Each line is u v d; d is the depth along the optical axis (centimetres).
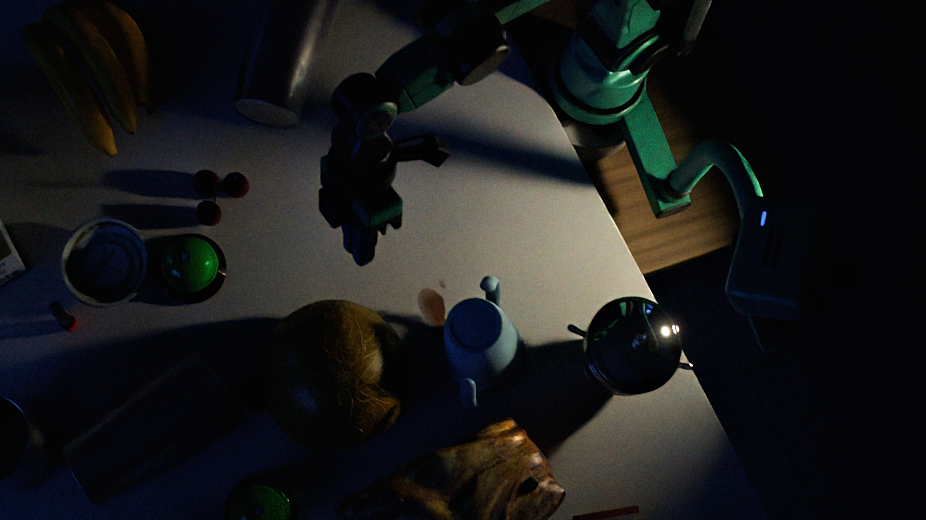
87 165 122.7
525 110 130.1
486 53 89.6
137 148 123.9
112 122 124.3
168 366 118.2
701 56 144.0
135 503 114.2
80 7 120.9
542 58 136.3
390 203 95.5
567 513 118.9
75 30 117.1
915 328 209.6
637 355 112.9
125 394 116.9
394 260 123.9
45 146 122.8
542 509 106.3
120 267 119.4
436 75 90.1
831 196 214.5
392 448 118.7
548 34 142.3
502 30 91.8
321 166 98.3
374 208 95.0
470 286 124.1
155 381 111.1
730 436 200.1
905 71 223.9
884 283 211.2
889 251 213.0
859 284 210.5
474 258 124.9
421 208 125.7
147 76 120.7
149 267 118.4
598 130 134.4
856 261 90.8
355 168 92.4
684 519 120.1
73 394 116.3
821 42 223.2
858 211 214.4
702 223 138.1
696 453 122.1
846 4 226.3
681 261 136.6
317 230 123.8
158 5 128.5
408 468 106.2
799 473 199.8
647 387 113.5
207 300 120.5
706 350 203.7
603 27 115.4
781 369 204.4
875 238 213.4
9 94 123.8
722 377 202.8
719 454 122.4
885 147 218.7
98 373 117.1
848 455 201.6
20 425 114.3
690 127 141.2
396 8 131.7
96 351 117.7
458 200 126.5
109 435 108.0
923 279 212.4
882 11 227.0
